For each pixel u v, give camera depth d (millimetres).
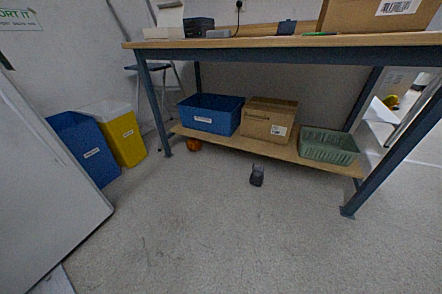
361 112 1160
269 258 739
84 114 1003
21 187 554
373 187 743
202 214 934
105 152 1070
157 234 847
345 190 1041
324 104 1246
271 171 1209
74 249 800
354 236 806
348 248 762
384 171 683
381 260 718
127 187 1126
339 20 654
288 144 1126
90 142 968
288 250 764
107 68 1269
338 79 1122
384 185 1064
